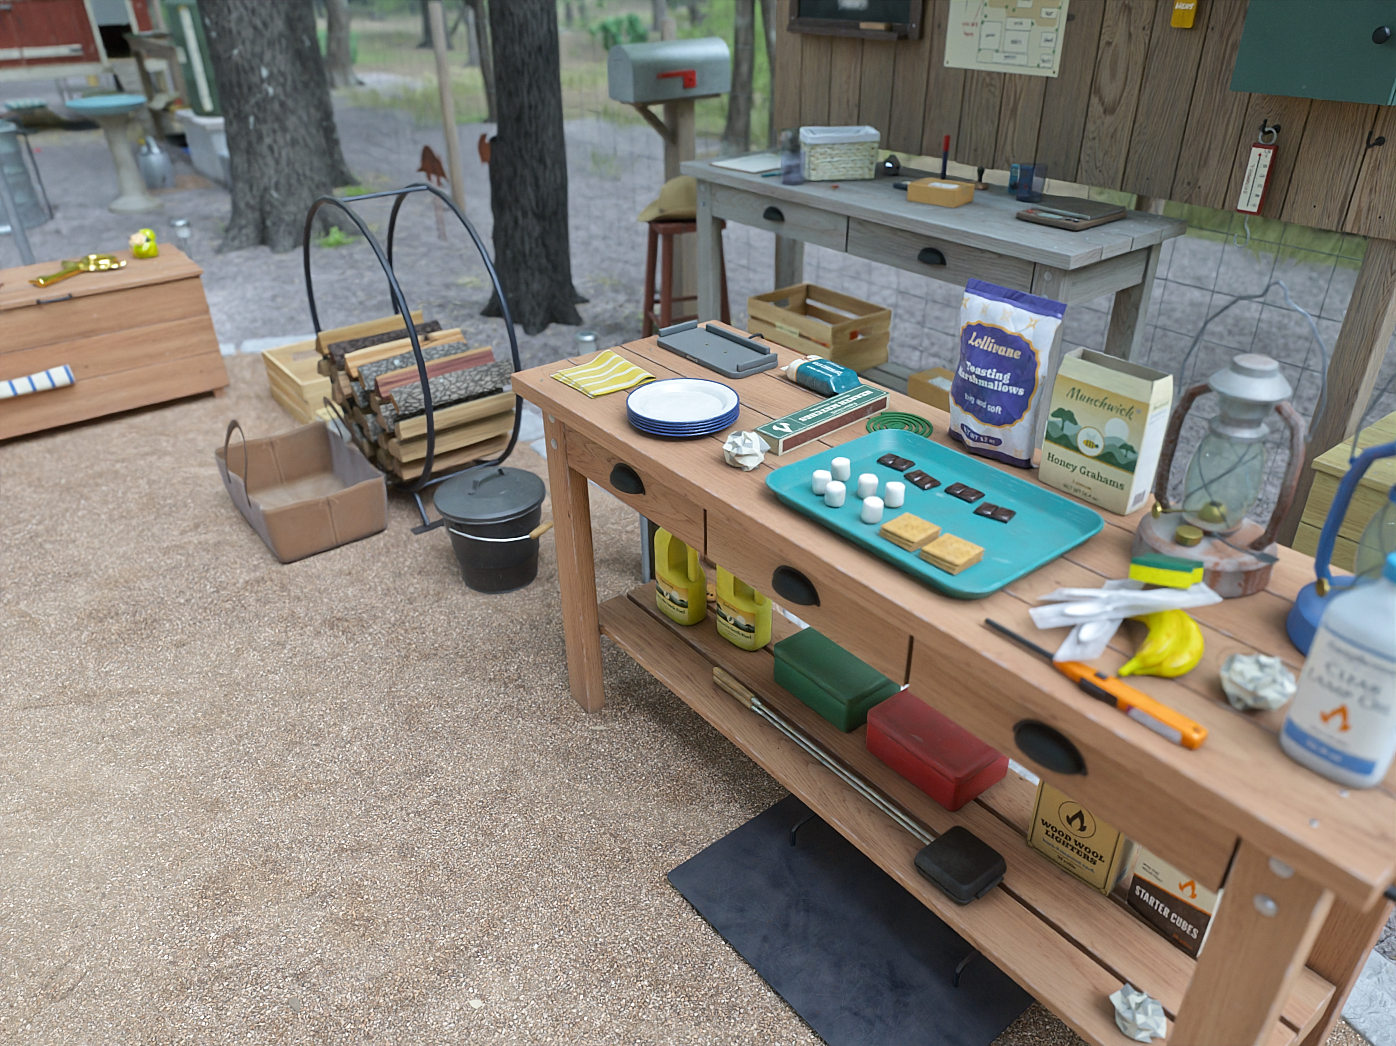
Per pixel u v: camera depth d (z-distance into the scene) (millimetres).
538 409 3890
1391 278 2427
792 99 3768
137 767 2215
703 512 1662
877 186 3167
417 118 9517
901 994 1689
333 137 7375
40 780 2185
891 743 1815
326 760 2226
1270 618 1246
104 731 2319
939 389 3247
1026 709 1221
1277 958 1050
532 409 3891
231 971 1768
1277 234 5841
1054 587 1312
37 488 3374
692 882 1896
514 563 2737
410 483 3367
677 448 1686
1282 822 960
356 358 3084
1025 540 1411
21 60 9436
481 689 2430
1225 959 1104
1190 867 1102
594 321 4785
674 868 1925
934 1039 1619
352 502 2961
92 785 2169
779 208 3276
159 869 1969
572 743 2262
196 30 7225
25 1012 1707
